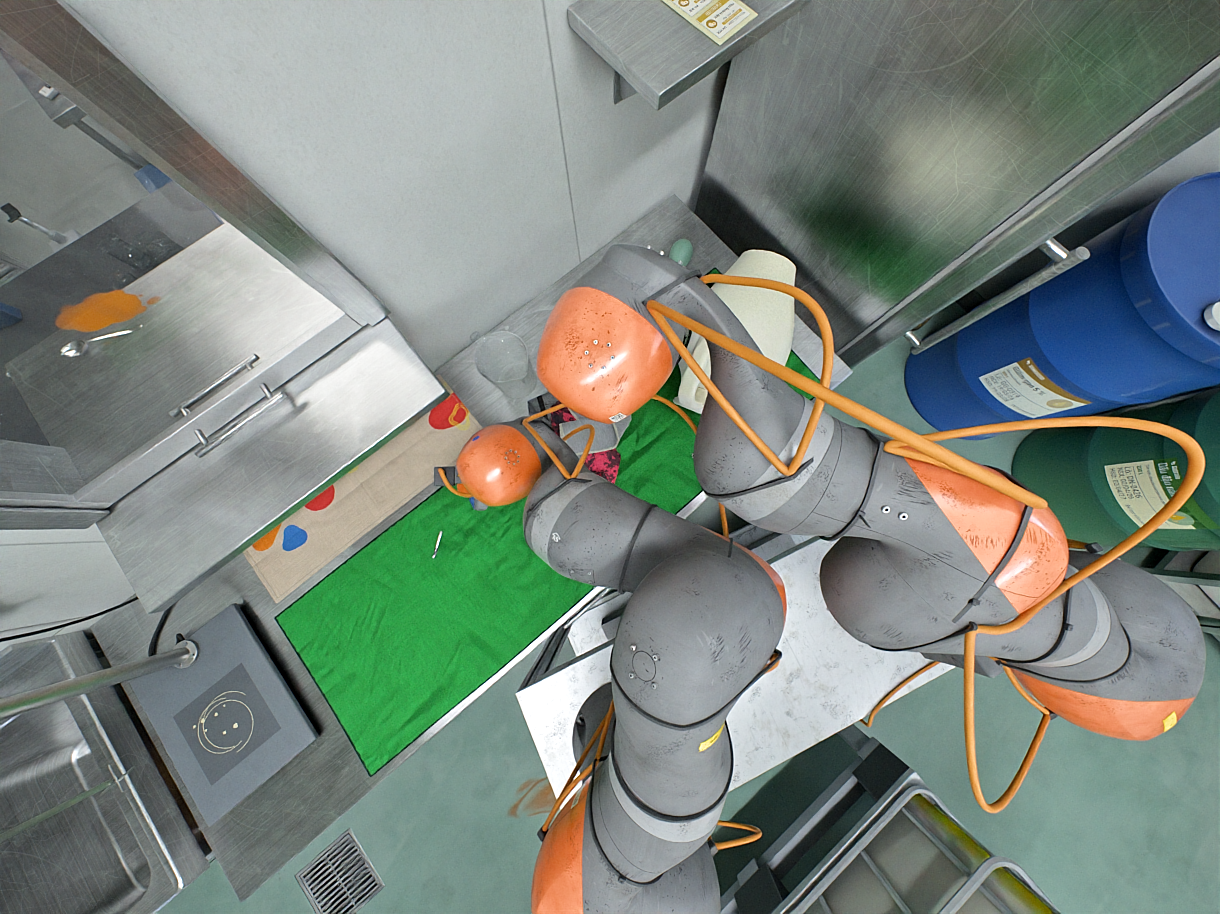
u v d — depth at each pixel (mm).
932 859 959
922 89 580
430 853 1525
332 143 491
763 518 363
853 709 859
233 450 674
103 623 881
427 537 909
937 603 345
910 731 1593
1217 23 379
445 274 773
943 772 1565
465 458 551
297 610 882
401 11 439
